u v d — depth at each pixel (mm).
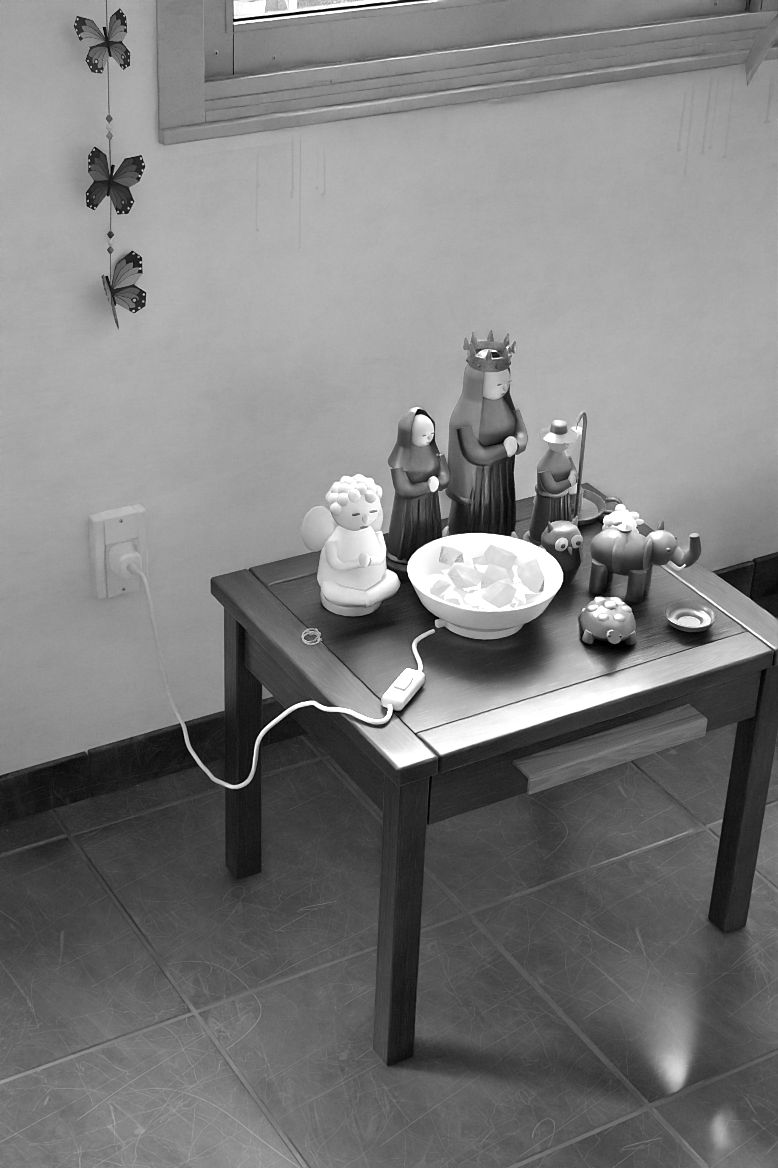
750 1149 2184
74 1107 2202
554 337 2751
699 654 2254
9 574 2471
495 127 2539
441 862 2600
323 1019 2338
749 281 2894
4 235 2259
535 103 2554
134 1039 2297
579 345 2782
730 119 2734
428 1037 2318
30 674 2556
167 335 2430
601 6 2587
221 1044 2297
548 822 2683
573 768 2153
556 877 2582
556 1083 2261
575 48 2550
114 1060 2267
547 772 2135
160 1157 2143
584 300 2749
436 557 2331
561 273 2705
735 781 2398
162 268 2384
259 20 2346
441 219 2561
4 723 2571
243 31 2339
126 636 2608
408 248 2555
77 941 2439
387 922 2180
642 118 2655
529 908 2525
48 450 2418
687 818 2702
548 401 2800
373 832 2650
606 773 2785
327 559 2272
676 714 2237
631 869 2601
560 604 2341
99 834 2623
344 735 2189
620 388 2860
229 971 2403
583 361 2799
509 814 2695
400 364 2635
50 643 2550
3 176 2225
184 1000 2359
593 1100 2240
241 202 2398
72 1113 2194
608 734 2198
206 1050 2286
